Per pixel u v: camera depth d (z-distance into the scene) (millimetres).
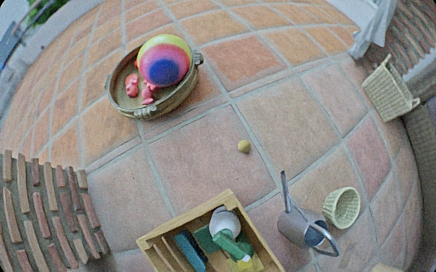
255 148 569
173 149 573
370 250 368
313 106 621
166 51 438
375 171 509
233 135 585
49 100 714
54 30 1131
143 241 288
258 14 866
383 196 459
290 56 719
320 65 708
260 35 776
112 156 567
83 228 363
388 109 520
